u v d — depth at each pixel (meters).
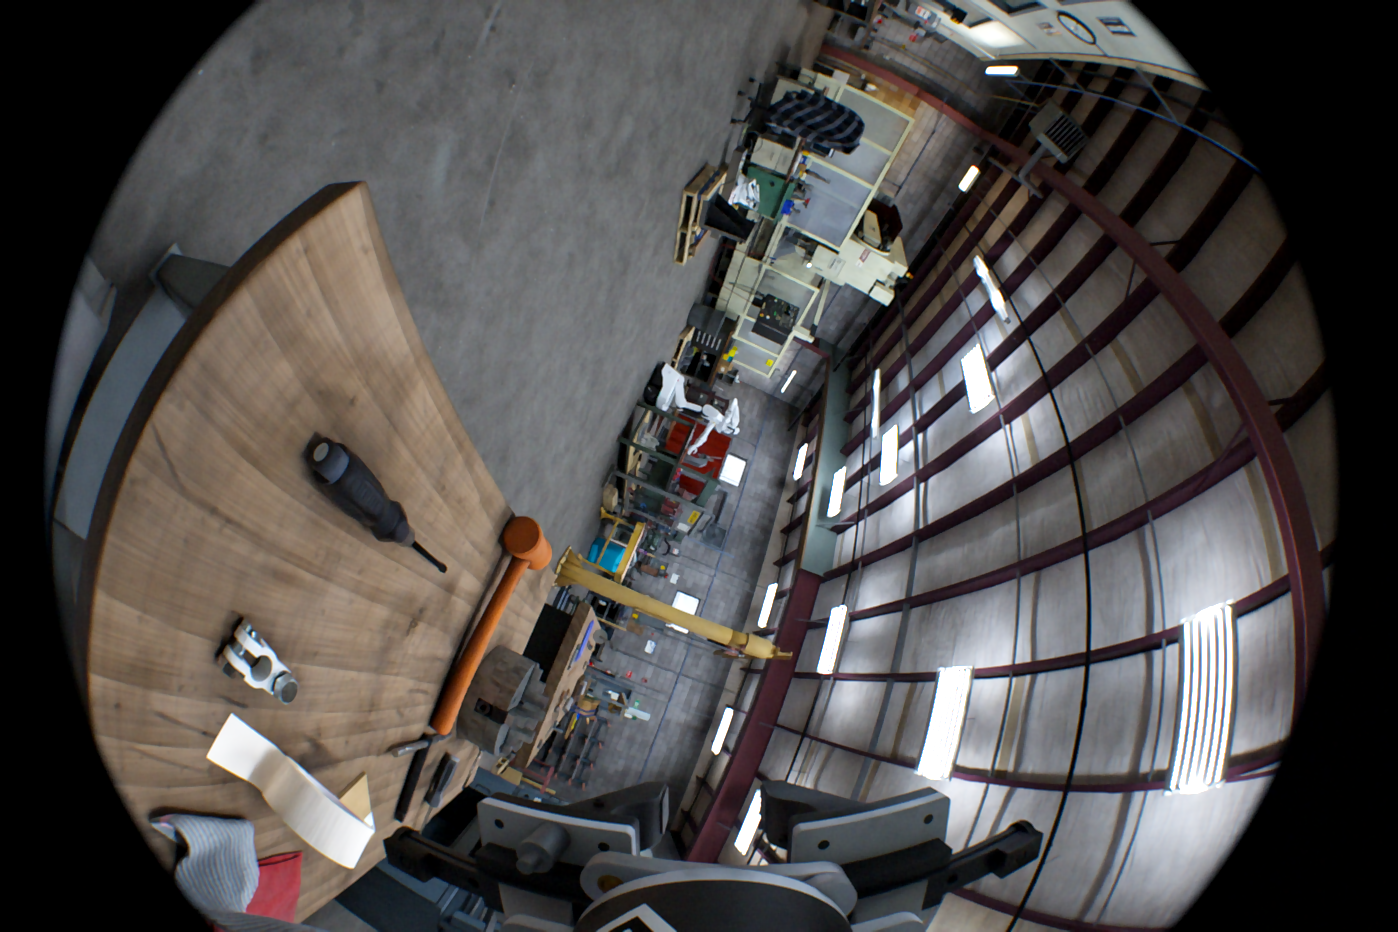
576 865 0.060
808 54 3.745
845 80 4.659
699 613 11.430
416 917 0.576
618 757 9.129
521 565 0.482
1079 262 2.737
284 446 0.112
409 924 0.533
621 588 4.670
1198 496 1.139
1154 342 1.726
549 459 2.802
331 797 0.127
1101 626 1.964
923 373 7.033
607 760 9.023
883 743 4.222
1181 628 0.856
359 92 0.265
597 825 0.066
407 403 0.203
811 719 6.299
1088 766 1.337
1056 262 3.392
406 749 0.283
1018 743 2.261
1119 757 1.075
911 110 4.933
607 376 3.384
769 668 7.559
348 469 0.143
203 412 0.057
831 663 5.789
